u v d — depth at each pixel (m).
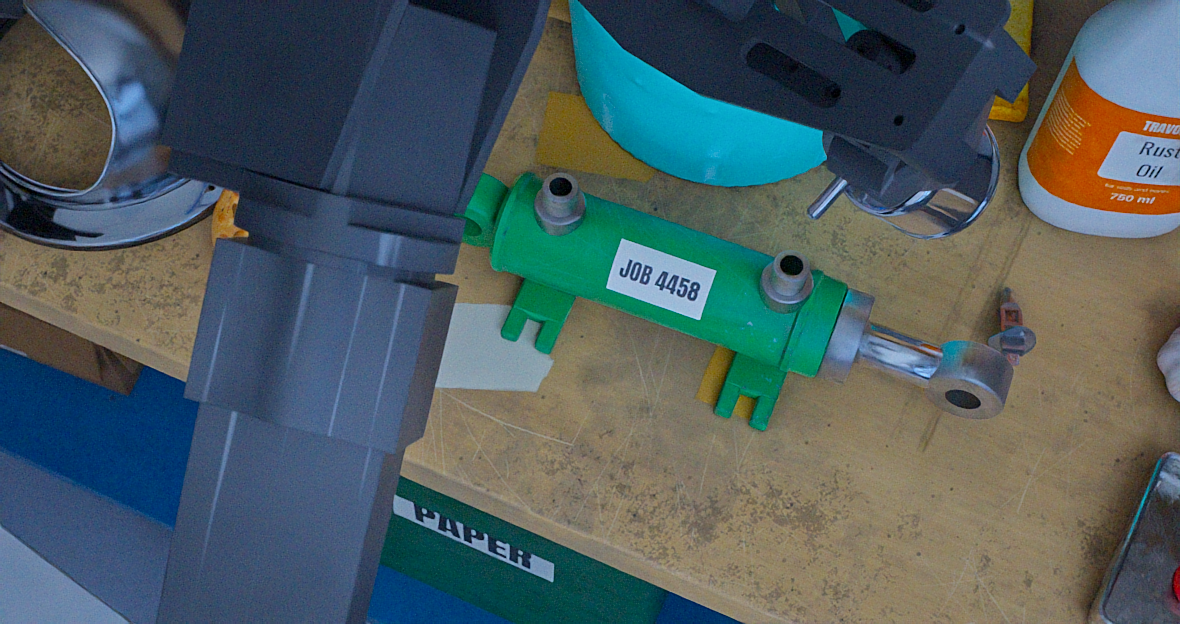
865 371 0.790
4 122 0.859
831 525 0.760
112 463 1.539
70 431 1.553
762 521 0.761
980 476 0.767
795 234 0.820
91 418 1.558
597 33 0.765
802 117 0.356
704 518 0.762
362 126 0.295
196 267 0.820
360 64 0.288
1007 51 0.337
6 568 0.832
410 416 0.316
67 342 1.466
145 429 1.552
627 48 0.392
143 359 0.823
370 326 0.308
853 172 0.393
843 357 0.737
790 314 0.736
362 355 0.309
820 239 0.819
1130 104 0.707
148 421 1.555
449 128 0.311
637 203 0.829
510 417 0.784
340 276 0.305
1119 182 0.763
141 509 1.521
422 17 0.297
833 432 0.778
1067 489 0.764
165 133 0.329
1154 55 0.683
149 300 0.813
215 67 0.318
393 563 1.462
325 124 0.294
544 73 0.862
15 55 0.876
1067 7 0.875
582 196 0.750
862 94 0.347
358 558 0.319
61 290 0.817
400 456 0.331
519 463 0.775
